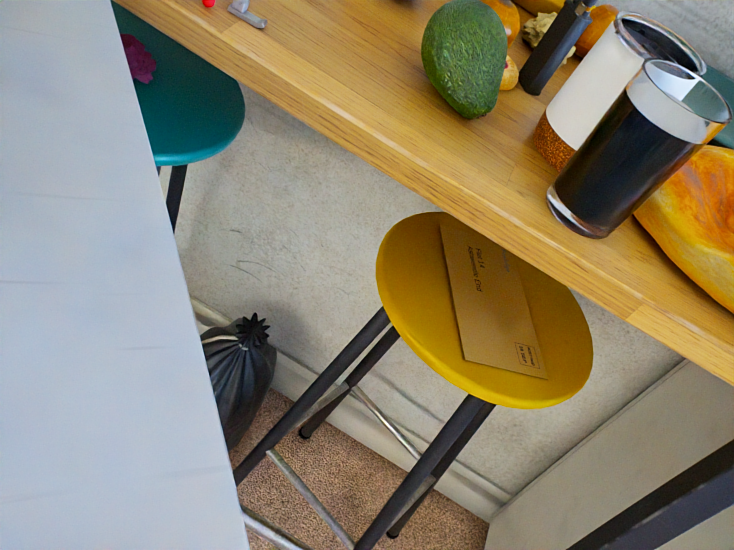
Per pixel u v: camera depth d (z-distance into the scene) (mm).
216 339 1164
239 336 1112
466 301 882
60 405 323
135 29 961
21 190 390
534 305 940
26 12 486
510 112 665
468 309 874
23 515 290
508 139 631
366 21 661
